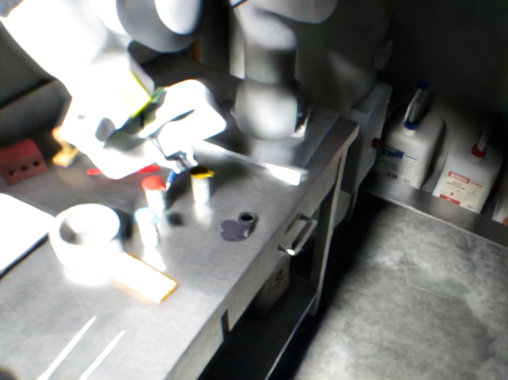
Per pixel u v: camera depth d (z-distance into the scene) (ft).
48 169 2.905
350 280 6.592
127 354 2.263
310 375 5.532
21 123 2.980
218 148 3.349
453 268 7.185
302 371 5.542
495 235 6.605
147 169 3.076
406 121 6.503
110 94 1.804
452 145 6.747
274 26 3.047
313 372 5.566
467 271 7.211
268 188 3.249
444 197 7.046
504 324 6.700
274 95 3.288
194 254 2.749
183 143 2.214
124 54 1.826
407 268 6.976
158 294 2.470
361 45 4.363
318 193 3.867
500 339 6.510
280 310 5.267
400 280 6.797
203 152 3.338
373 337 6.076
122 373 2.196
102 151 2.093
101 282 2.483
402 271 6.916
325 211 4.607
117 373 2.190
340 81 4.526
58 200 2.767
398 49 6.870
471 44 6.478
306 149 3.545
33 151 2.757
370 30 4.316
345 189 5.661
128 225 2.771
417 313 6.484
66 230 2.556
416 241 7.380
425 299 6.675
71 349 2.208
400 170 6.973
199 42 4.564
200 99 2.056
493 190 8.014
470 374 6.037
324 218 4.678
